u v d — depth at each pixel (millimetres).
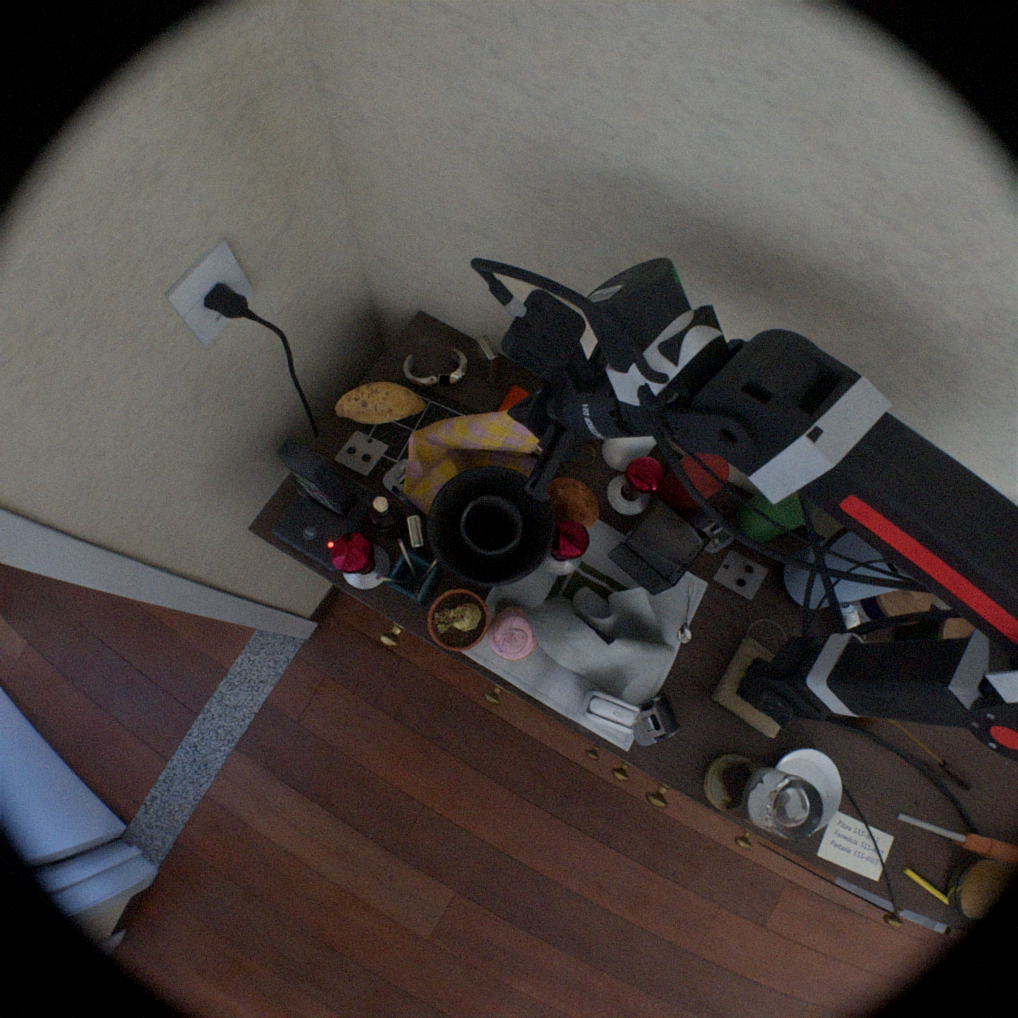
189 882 1183
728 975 1219
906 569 277
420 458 682
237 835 1229
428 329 762
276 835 1240
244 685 1335
